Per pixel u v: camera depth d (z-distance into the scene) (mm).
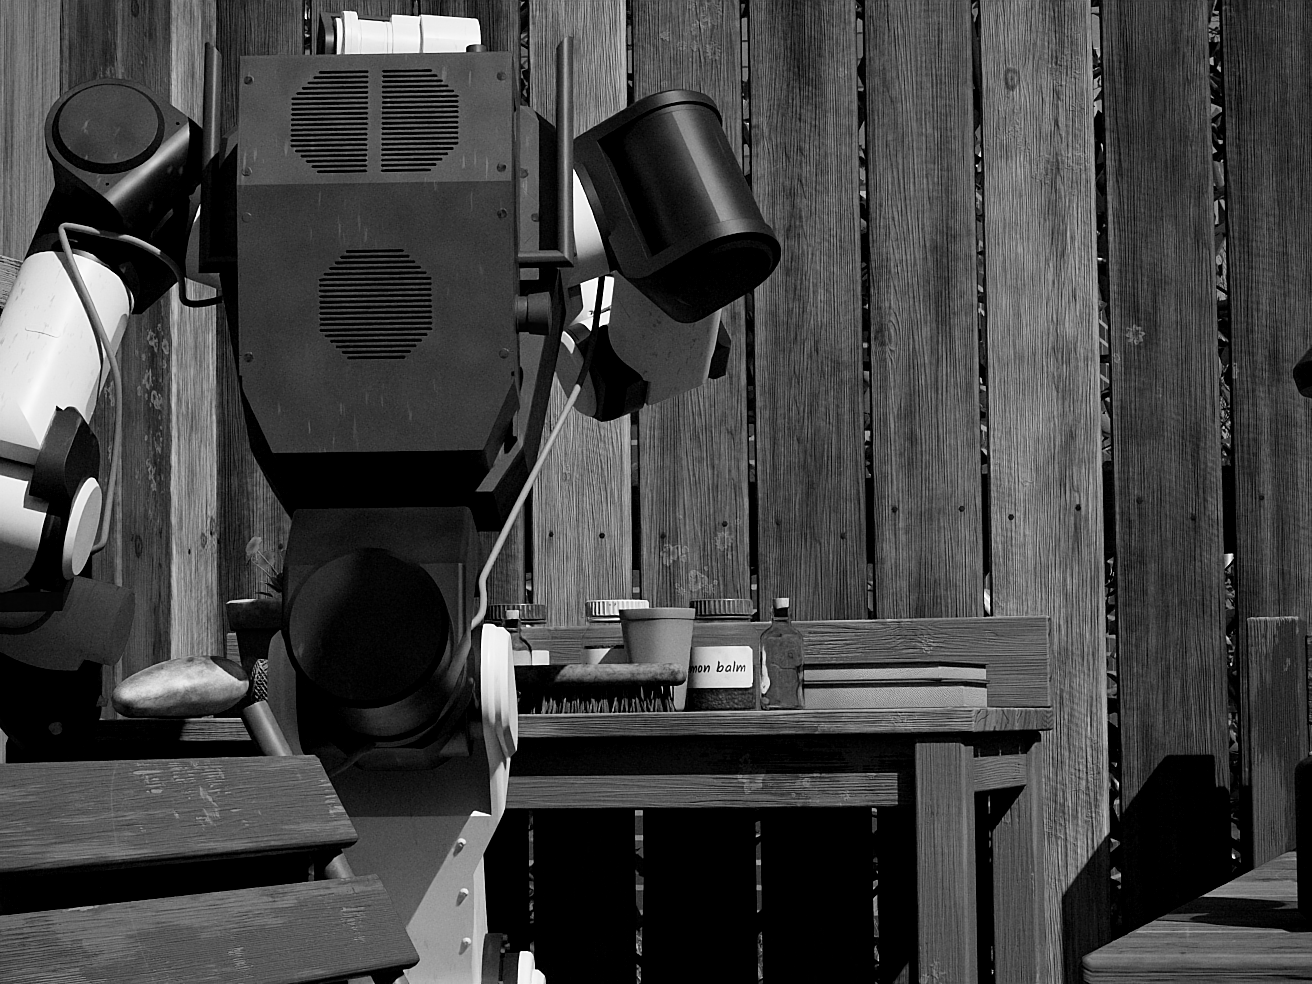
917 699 2916
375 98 2314
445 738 2346
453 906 2486
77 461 2345
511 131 2307
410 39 2523
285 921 1635
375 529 2301
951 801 2729
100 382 2410
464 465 2340
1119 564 3159
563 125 2401
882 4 3260
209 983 1528
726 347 2680
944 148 3233
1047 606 3175
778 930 3222
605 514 3301
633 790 2819
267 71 2320
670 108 2474
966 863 2724
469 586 2293
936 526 3209
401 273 2591
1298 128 3141
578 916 3280
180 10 3353
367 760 2376
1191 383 3152
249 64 2322
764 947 3225
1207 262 3156
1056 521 3178
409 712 2237
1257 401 3134
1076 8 3208
